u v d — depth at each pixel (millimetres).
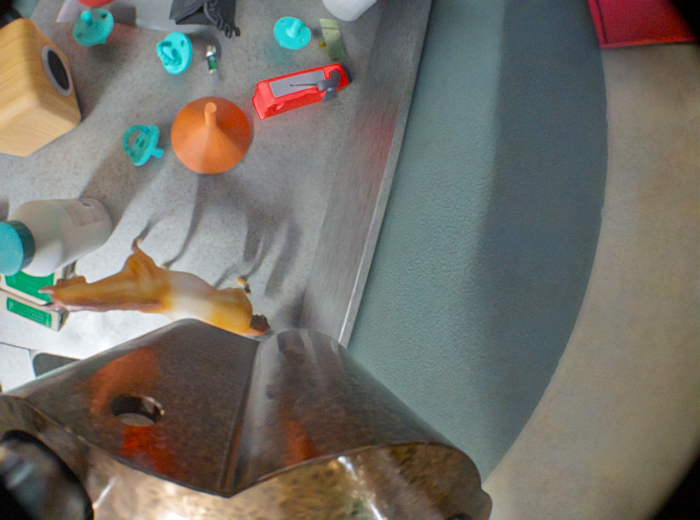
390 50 278
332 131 333
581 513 54
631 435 54
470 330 161
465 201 184
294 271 352
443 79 217
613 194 89
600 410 74
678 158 54
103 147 189
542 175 130
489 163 167
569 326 103
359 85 336
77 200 155
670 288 58
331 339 68
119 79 176
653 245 68
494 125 164
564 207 116
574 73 103
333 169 348
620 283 82
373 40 328
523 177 142
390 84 266
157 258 250
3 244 70
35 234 95
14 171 127
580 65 98
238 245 302
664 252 62
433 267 202
